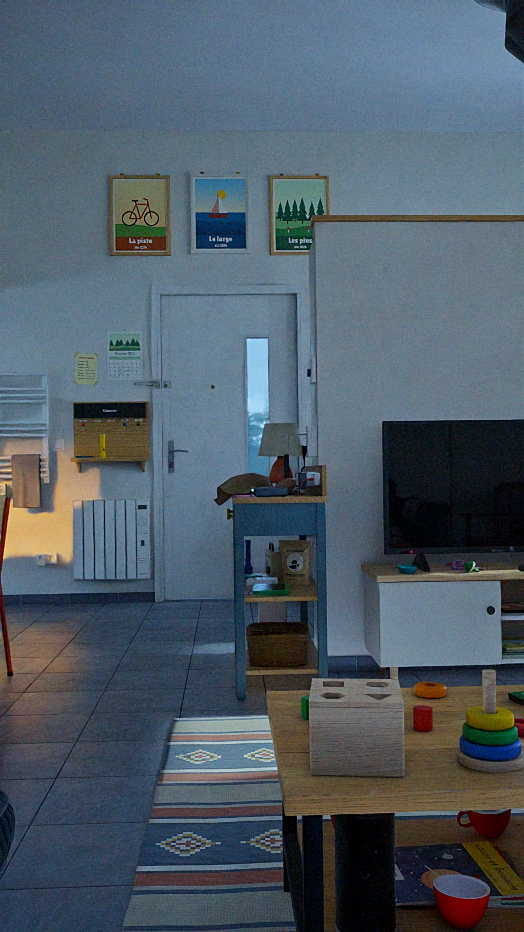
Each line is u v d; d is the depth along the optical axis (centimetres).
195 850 200.5
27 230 586.7
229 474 593.9
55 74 505.7
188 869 190.9
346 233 379.4
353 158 596.9
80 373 587.1
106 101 543.4
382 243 380.0
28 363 585.8
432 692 177.3
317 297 378.5
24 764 262.8
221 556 593.1
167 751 271.3
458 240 381.5
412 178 598.5
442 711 168.7
